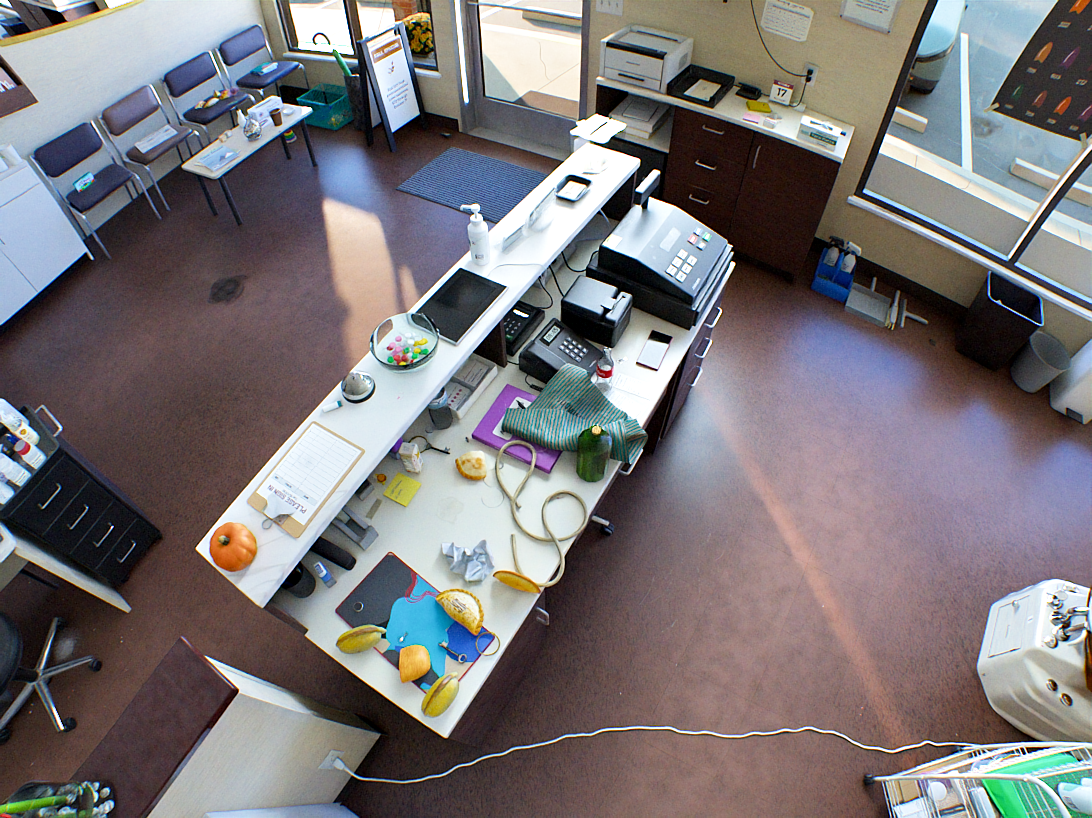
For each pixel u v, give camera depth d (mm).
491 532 1473
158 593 2090
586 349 1760
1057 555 2116
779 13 2309
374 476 1546
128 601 2059
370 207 3488
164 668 865
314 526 1170
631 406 1687
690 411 2594
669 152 2856
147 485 2379
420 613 1349
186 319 2980
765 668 1952
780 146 2476
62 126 3023
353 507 1511
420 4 4733
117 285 3195
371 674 1265
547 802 1711
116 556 1960
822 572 2153
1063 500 2272
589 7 2783
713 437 2516
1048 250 2386
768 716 1851
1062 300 2443
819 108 2577
